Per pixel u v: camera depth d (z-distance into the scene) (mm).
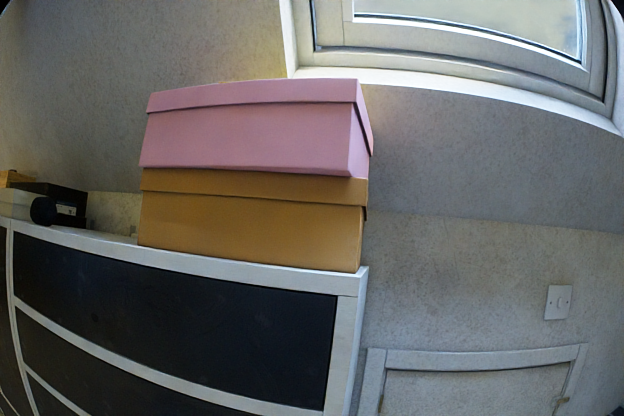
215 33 552
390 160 680
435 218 753
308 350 376
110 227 910
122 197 911
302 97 410
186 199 462
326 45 640
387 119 619
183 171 462
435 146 635
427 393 713
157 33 559
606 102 494
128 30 554
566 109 519
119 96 678
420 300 741
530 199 660
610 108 497
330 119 404
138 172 841
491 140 593
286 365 378
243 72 604
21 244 493
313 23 605
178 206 463
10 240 507
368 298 763
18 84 667
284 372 377
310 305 380
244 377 385
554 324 664
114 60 610
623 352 571
